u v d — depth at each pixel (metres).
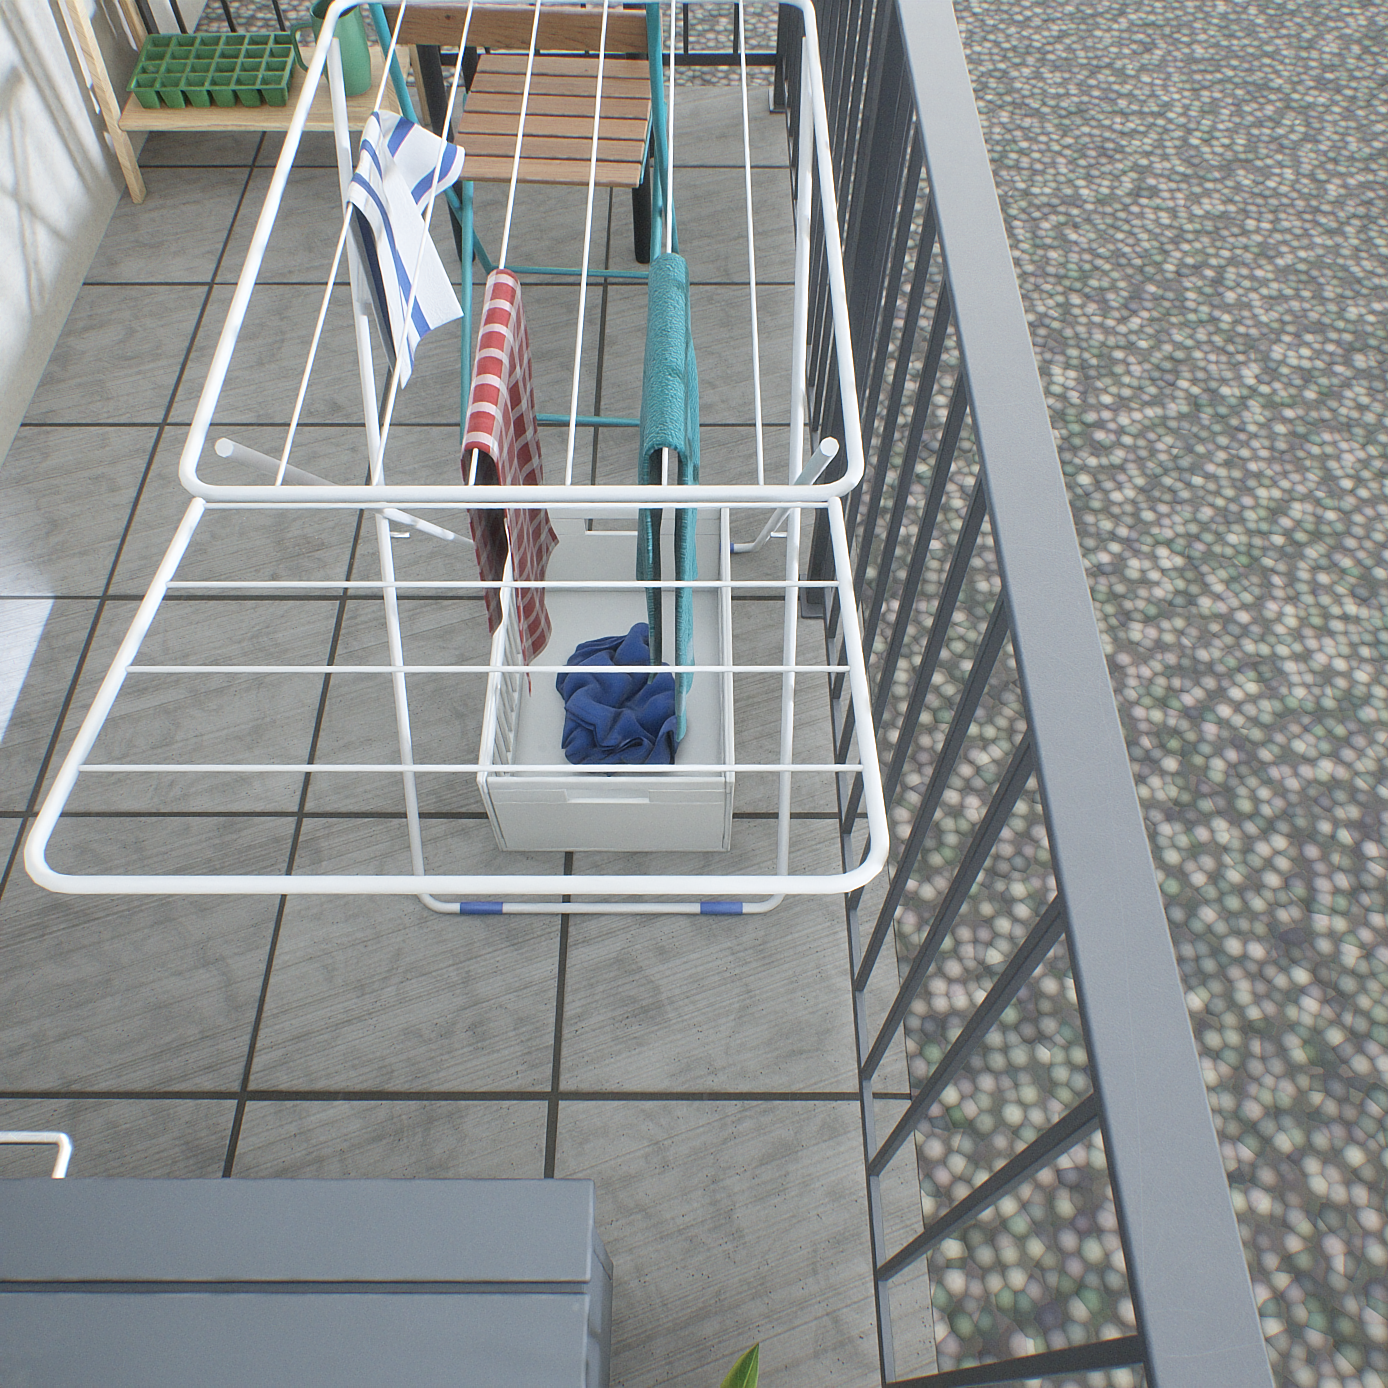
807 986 1.572
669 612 1.899
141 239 2.447
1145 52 2.842
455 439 2.130
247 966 1.587
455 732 1.789
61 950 1.599
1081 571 0.687
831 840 1.691
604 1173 1.443
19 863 1.670
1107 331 2.289
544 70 1.967
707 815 1.577
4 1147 1.460
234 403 2.181
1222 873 1.661
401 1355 0.931
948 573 0.920
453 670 0.726
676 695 1.217
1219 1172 0.506
